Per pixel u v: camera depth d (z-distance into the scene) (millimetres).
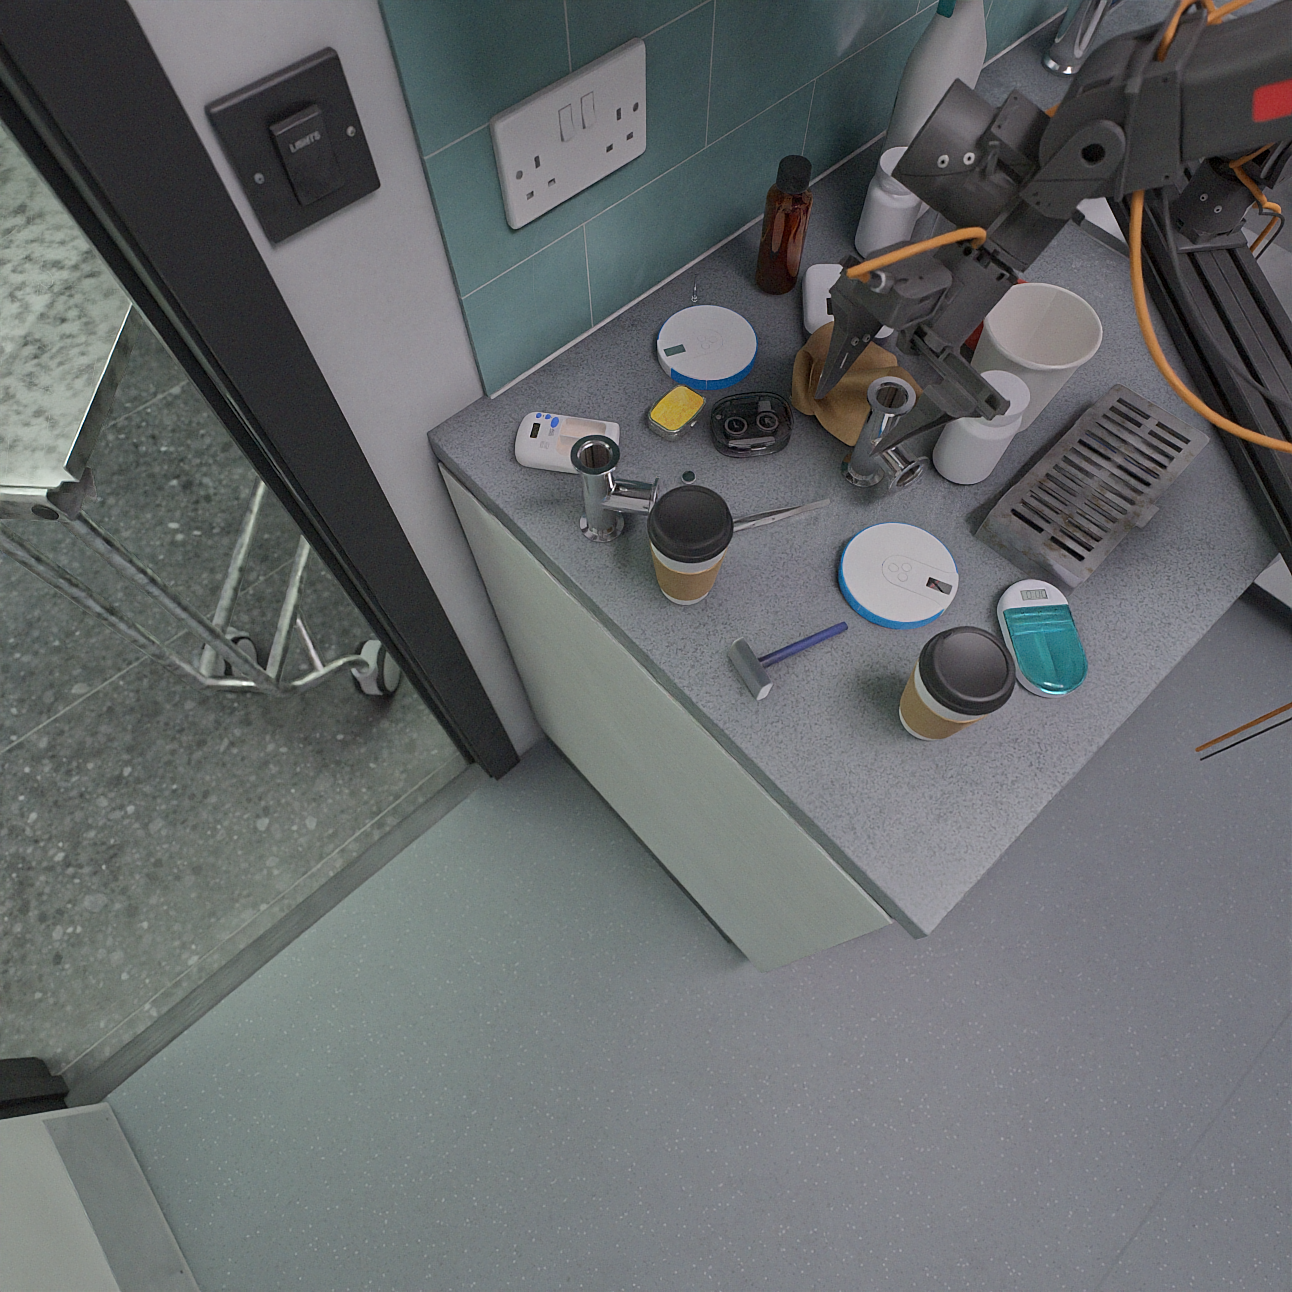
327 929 1459
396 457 768
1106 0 928
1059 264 866
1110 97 448
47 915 1470
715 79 711
